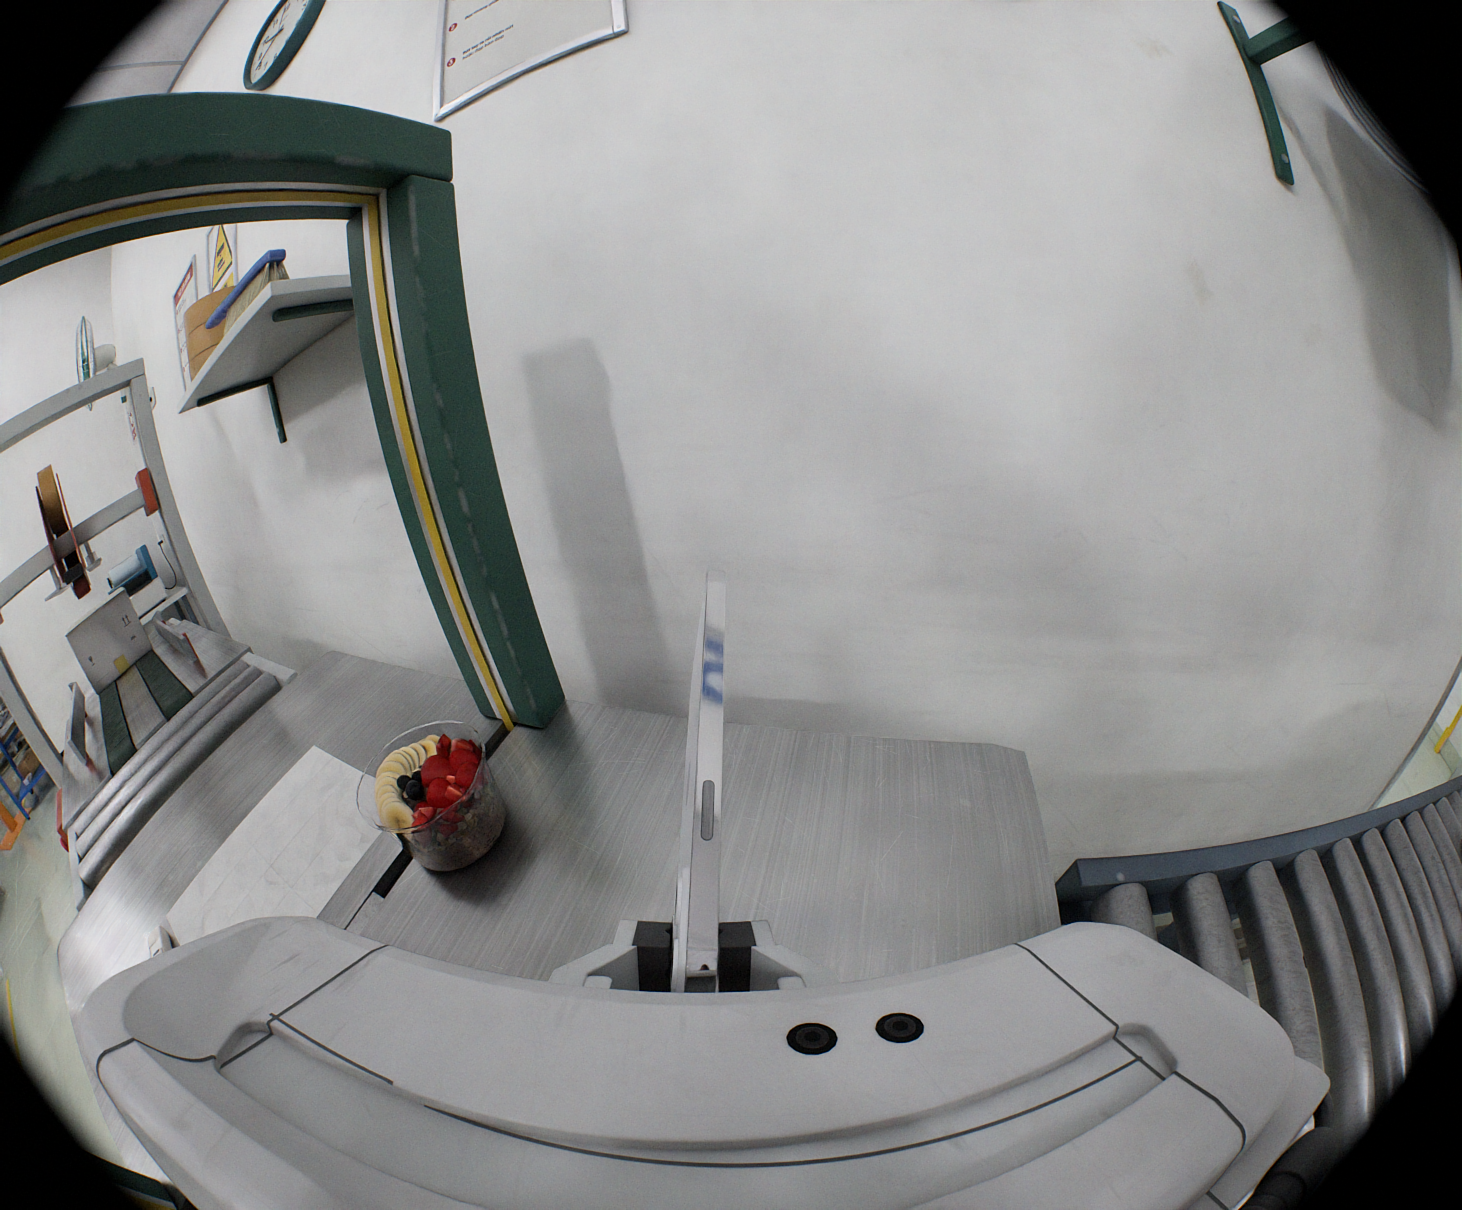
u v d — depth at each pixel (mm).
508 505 567
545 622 657
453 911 264
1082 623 438
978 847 279
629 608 601
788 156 285
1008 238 273
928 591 478
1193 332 240
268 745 414
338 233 390
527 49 228
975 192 258
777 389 414
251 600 1035
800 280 352
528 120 291
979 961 69
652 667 644
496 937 250
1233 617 355
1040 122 190
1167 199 177
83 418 658
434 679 524
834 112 248
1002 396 354
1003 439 374
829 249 329
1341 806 359
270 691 567
